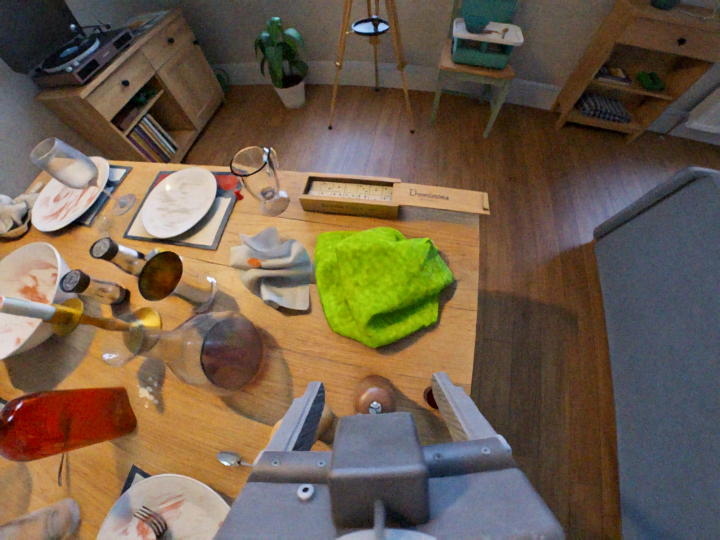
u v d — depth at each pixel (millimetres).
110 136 1217
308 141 1694
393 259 416
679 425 619
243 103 1963
